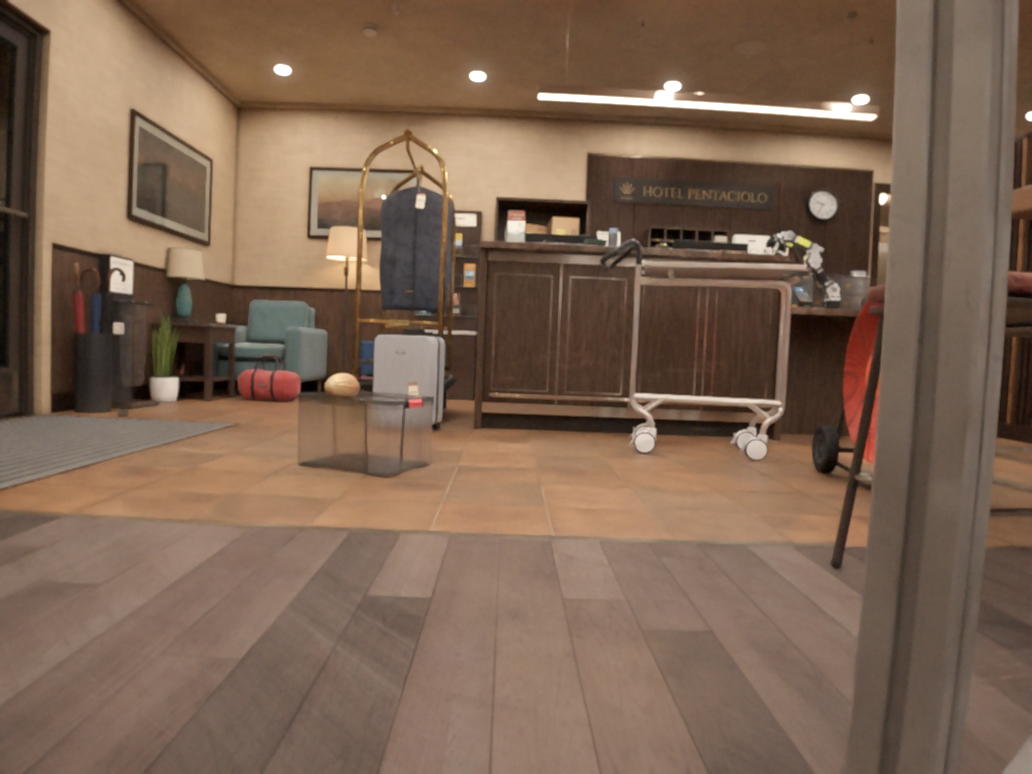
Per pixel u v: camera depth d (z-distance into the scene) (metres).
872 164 5.972
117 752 0.681
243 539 1.471
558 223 5.575
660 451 3.126
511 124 5.910
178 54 4.746
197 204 5.177
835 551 1.427
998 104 0.259
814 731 0.784
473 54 4.763
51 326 3.541
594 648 1.001
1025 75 4.516
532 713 0.811
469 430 3.638
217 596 1.134
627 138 5.931
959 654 0.281
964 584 0.270
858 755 0.295
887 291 0.287
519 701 0.838
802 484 2.412
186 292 4.858
